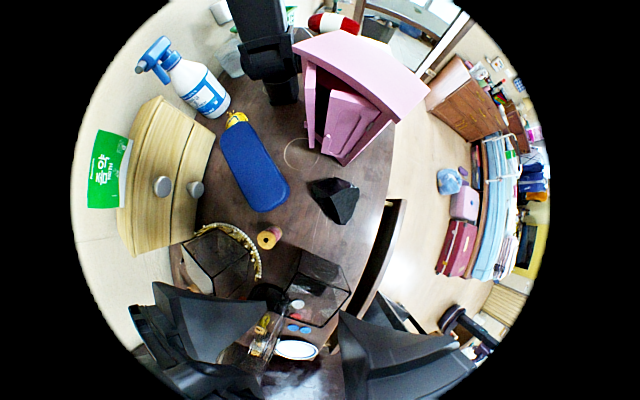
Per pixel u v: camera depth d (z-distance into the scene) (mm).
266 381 120
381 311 806
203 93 150
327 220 216
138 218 86
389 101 60
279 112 223
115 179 54
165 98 131
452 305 947
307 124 131
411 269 1000
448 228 987
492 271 434
